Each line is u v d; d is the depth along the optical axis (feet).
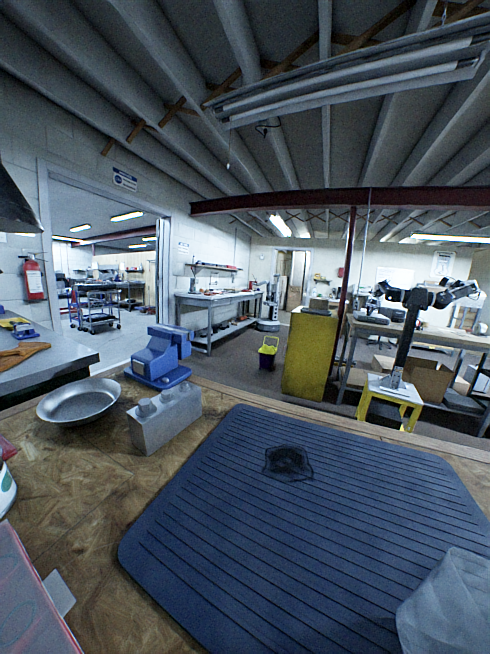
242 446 1.008
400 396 3.914
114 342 10.172
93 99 3.600
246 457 0.936
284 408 1.389
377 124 3.962
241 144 5.339
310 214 11.648
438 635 0.357
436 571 0.473
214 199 8.625
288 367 6.412
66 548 0.492
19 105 3.303
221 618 0.394
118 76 2.981
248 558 0.524
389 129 4.231
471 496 0.691
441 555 0.511
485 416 4.296
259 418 1.252
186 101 3.990
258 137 5.197
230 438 1.062
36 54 2.630
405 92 3.235
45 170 3.995
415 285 12.493
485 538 0.543
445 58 1.820
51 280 4.645
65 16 2.131
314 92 2.507
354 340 5.472
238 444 1.019
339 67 2.136
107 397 1.237
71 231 19.401
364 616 0.397
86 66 2.549
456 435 4.522
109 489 0.699
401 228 11.508
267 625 0.386
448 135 4.032
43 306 4.591
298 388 6.400
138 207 7.007
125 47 2.786
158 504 0.665
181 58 2.813
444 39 1.654
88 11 2.264
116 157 5.533
